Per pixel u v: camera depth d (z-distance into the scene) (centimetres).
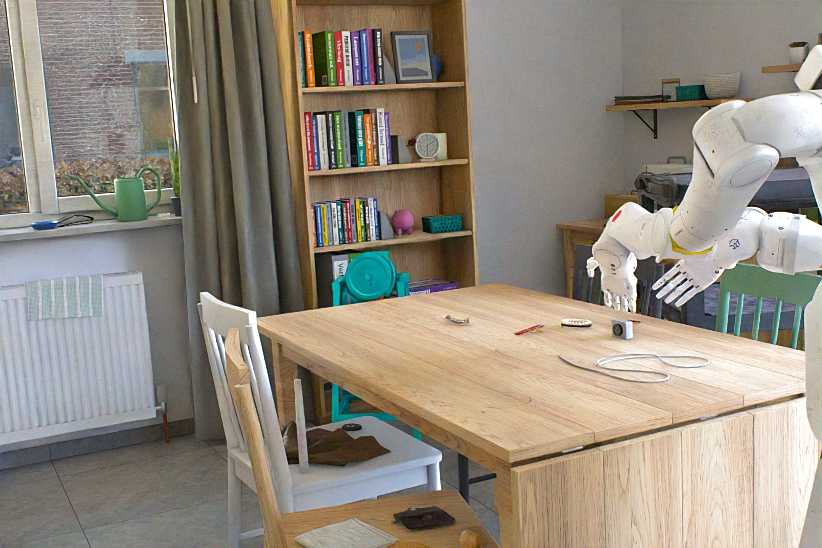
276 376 282.1
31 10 388.5
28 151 396.0
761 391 184.3
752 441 181.3
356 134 419.3
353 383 233.2
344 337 251.9
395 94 451.3
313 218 414.6
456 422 176.2
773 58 422.0
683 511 175.5
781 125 142.4
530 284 500.7
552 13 488.4
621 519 169.2
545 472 160.8
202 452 403.3
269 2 396.9
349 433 269.3
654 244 172.8
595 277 518.7
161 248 414.9
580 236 480.3
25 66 391.9
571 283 490.8
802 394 200.1
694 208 155.1
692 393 185.5
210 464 388.2
